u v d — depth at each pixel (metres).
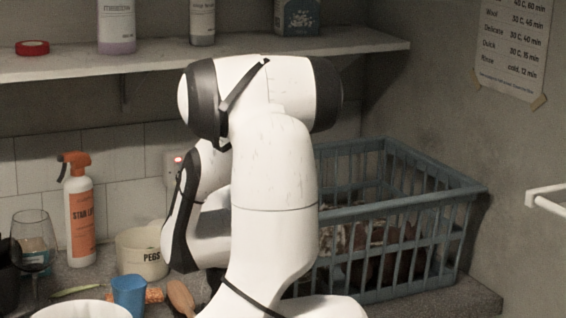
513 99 1.820
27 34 1.915
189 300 1.803
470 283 1.987
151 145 2.117
